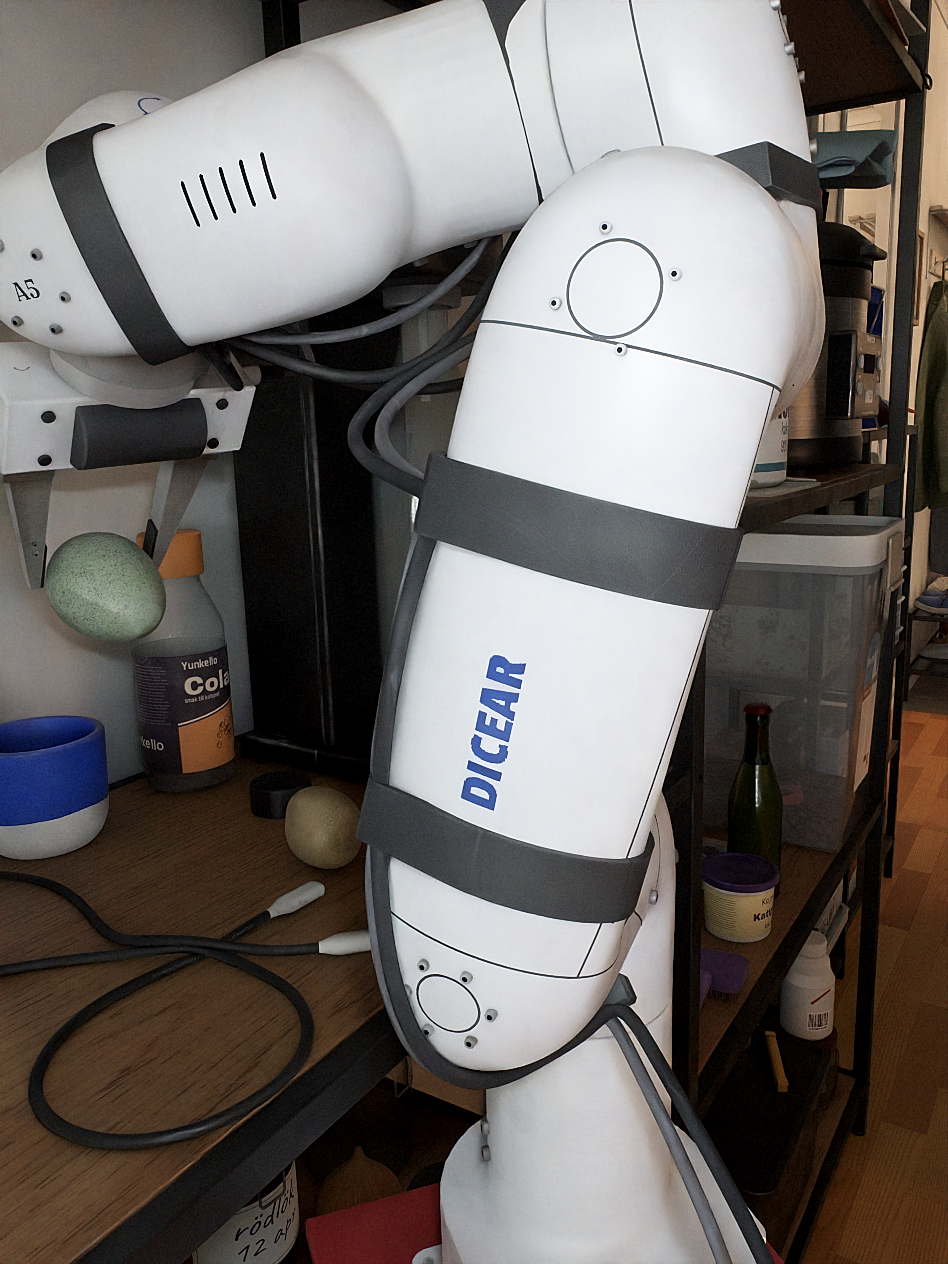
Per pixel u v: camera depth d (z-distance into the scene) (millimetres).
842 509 1848
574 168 334
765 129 311
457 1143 473
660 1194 419
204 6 783
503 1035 291
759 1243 289
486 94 326
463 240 378
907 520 2248
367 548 755
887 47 1095
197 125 321
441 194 350
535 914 268
